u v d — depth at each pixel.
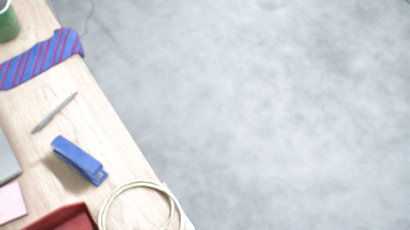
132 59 2.126
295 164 1.873
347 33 2.179
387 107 1.990
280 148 1.907
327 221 1.763
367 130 1.940
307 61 2.108
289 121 1.965
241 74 2.080
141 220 1.004
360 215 1.772
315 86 2.045
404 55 2.116
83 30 2.209
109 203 1.017
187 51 2.143
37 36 1.242
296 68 2.091
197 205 1.799
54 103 1.144
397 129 1.940
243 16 2.235
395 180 1.836
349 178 1.842
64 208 0.956
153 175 1.052
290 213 1.779
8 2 1.170
